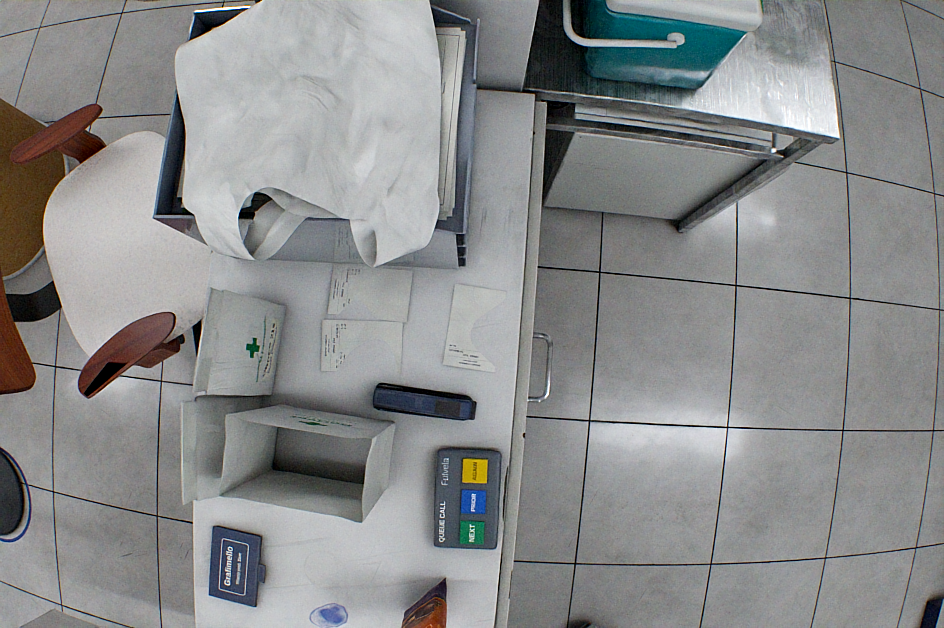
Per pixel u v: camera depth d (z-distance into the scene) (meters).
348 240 0.747
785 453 1.819
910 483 1.811
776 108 0.988
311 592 0.893
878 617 1.777
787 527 1.803
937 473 1.813
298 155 0.623
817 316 1.848
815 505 1.808
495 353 0.918
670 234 1.863
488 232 0.930
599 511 1.807
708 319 1.846
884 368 1.838
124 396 1.823
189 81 0.651
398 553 0.898
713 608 1.786
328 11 0.645
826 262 1.860
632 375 1.834
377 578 0.895
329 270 0.925
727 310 1.848
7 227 1.608
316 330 0.919
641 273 1.854
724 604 1.786
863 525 1.802
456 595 0.894
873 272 1.859
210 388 0.754
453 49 0.700
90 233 1.259
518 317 0.921
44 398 1.820
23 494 1.796
